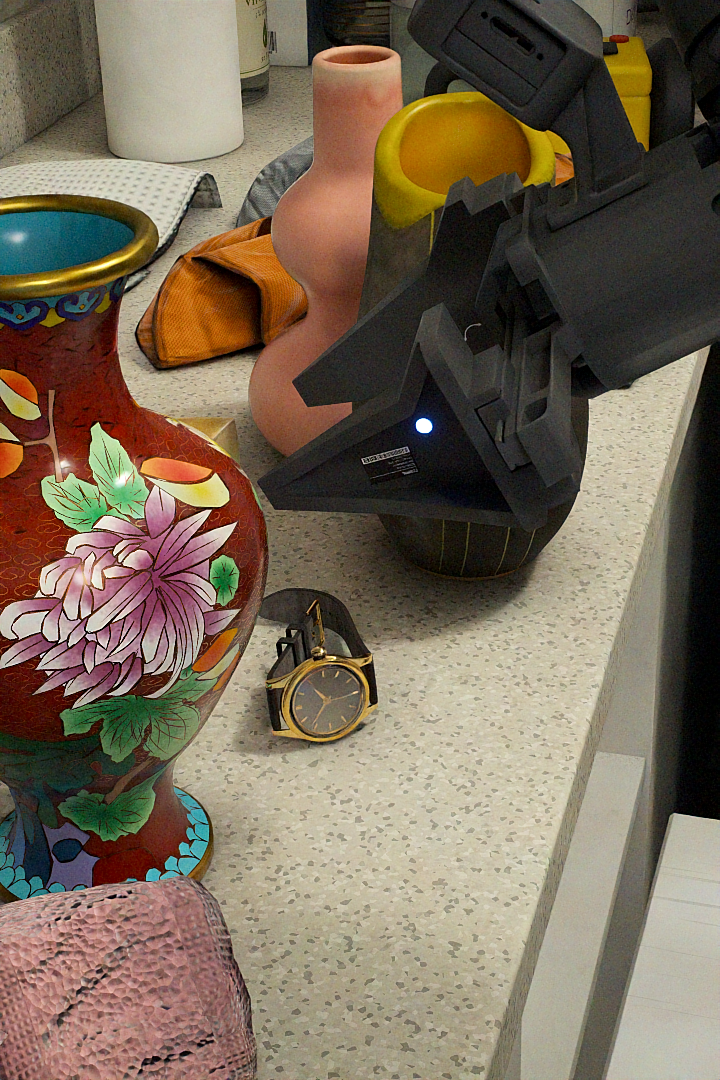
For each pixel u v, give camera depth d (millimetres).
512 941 600
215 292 1033
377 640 766
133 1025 500
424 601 793
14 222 564
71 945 492
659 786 1520
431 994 579
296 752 697
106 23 1329
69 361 533
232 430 899
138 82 1335
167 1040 504
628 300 496
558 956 1220
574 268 499
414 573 814
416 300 576
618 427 940
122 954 500
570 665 745
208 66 1338
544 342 504
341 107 831
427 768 685
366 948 599
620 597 791
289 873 634
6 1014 478
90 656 531
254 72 1479
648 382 988
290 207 857
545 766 684
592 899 1270
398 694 730
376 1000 578
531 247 495
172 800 631
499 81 479
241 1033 522
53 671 531
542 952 1224
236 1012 520
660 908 625
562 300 500
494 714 715
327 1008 575
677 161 494
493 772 682
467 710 718
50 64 1448
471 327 580
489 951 596
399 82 839
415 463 510
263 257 1025
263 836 652
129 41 1322
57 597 526
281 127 1438
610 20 1488
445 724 710
